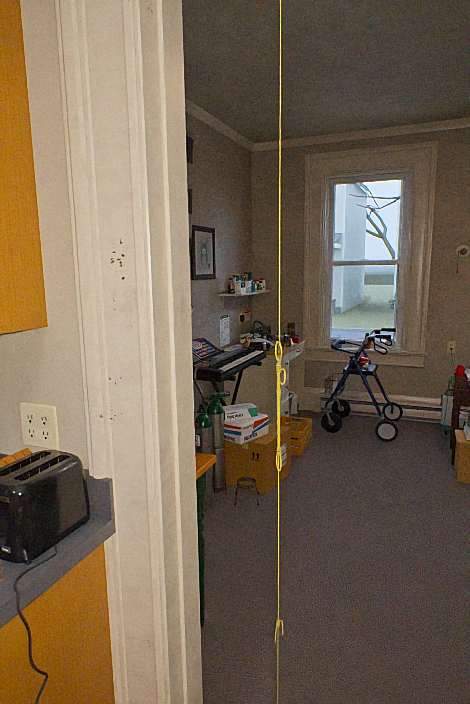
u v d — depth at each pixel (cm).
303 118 398.0
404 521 283.6
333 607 213.1
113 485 112.3
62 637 103.7
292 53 276.2
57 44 99.7
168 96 99.2
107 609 118.2
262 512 296.5
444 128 414.3
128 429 108.1
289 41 261.4
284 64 291.1
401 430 439.4
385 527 277.5
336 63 290.8
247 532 274.4
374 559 247.5
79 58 96.1
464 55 282.3
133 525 112.5
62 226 107.3
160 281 102.8
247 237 488.5
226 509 300.9
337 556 250.5
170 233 103.1
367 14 234.5
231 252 452.8
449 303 437.7
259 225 494.4
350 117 397.3
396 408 461.3
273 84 322.8
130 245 99.4
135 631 118.2
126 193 97.7
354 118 400.1
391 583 228.6
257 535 271.2
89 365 107.4
